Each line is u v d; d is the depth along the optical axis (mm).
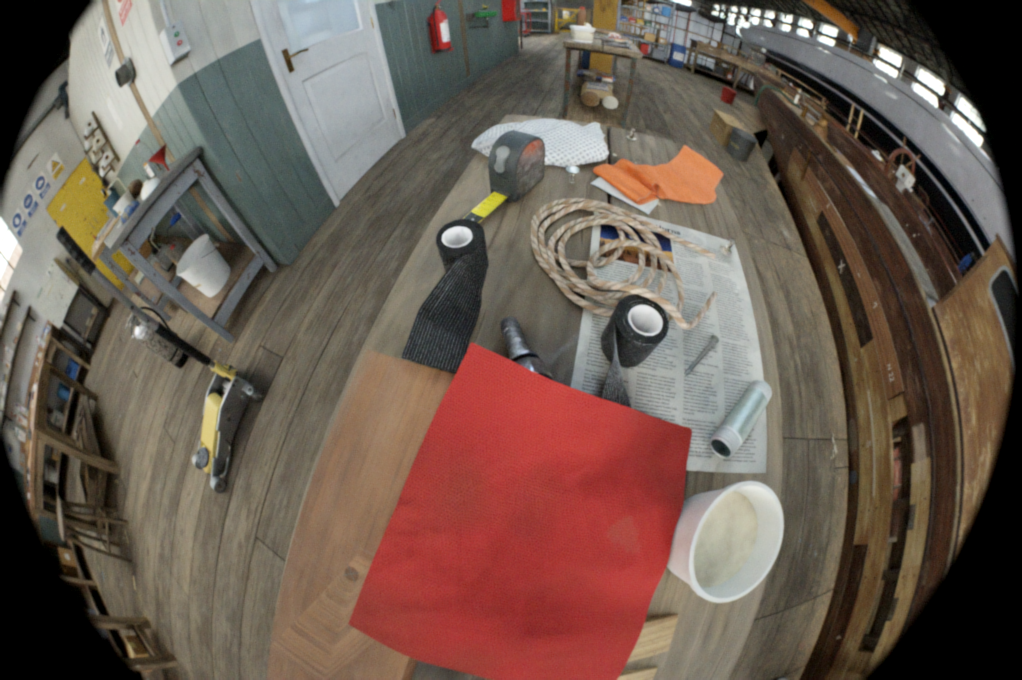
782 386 895
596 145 397
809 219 1324
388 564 138
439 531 151
